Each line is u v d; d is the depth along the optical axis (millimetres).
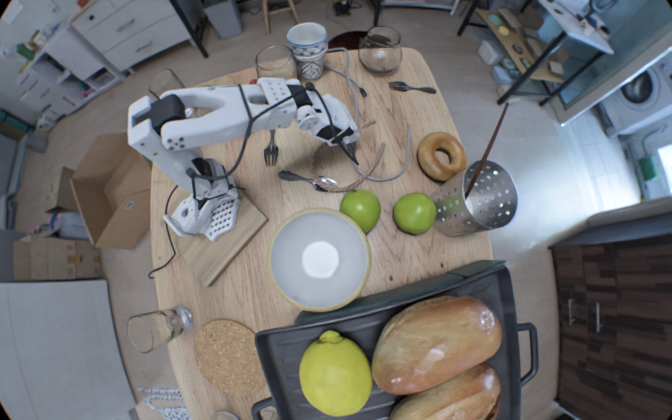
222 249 368
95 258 1018
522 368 947
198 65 1340
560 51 898
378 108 440
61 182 971
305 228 366
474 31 1443
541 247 1093
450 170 381
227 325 350
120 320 986
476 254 384
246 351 341
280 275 332
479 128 1237
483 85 1311
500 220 295
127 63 1184
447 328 161
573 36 572
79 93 1202
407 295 299
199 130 165
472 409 160
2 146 993
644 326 392
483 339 155
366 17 1430
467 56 1366
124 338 963
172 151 182
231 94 192
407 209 341
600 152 1247
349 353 193
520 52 1028
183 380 330
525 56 1034
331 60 467
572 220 1126
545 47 1002
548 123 1271
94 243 793
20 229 1072
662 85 548
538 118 1275
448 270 379
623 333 498
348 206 337
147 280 1046
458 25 1449
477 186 359
